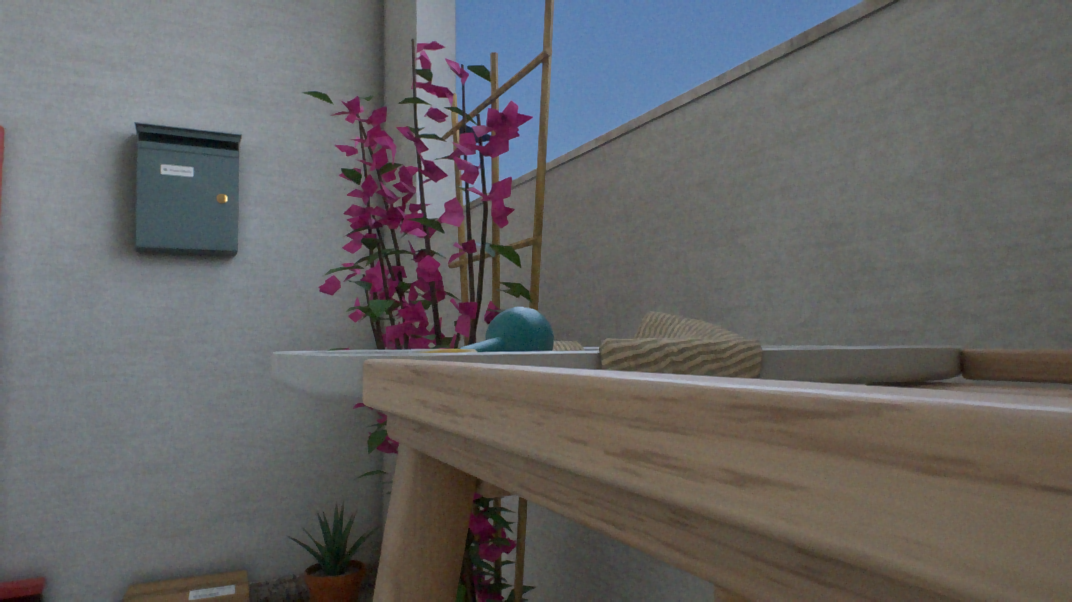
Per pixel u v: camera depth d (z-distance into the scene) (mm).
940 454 71
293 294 2244
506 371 169
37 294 1954
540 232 943
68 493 1959
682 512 139
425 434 286
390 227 1027
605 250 1114
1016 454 65
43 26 1997
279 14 2275
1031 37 560
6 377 1914
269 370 2200
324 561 2071
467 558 957
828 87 733
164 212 2005
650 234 1007
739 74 845
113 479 2006
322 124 2314
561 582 1224
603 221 1121
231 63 2204
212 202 2060
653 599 986
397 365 253
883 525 76
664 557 145
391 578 320
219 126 2178
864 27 696
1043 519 63
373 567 2299
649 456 115
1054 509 62
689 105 934
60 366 1967
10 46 1961
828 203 729
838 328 715
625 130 1062
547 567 1271
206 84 2169
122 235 2049
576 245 1197
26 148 1963
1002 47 579
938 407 72
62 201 1991
